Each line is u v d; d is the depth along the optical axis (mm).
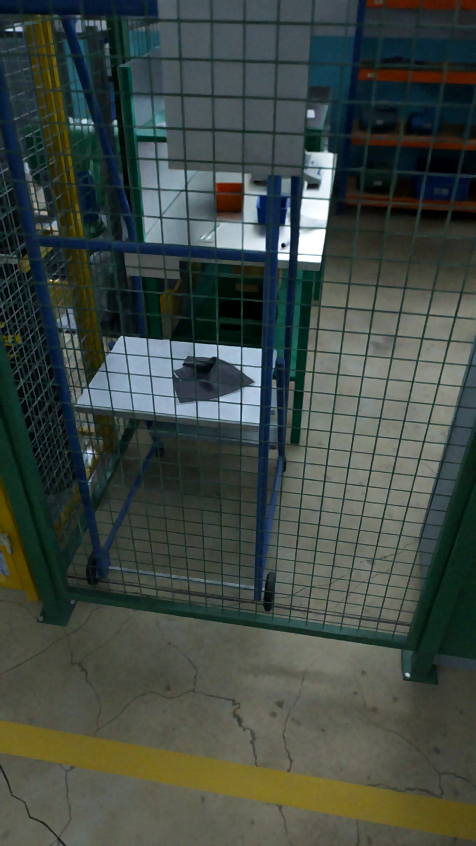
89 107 1513
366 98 4981
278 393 1938
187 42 928
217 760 1586
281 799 1514
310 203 2582
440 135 4613
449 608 1575
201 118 991
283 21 891
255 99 961
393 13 4602
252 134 993
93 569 1957
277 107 962
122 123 2039
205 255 1231
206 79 955
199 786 1536
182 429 2301
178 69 952
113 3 894
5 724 1656
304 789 1532
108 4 990
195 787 1534
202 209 2509
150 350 1798
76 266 2016
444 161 5072
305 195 2670
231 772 1563
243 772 1563
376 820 1478
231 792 1525
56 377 1491
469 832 1458
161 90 2273
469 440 1276
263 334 1323
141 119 2089
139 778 1550
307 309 2223
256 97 942
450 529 1416
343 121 5114
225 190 2592
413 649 1727
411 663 1796
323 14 4679
